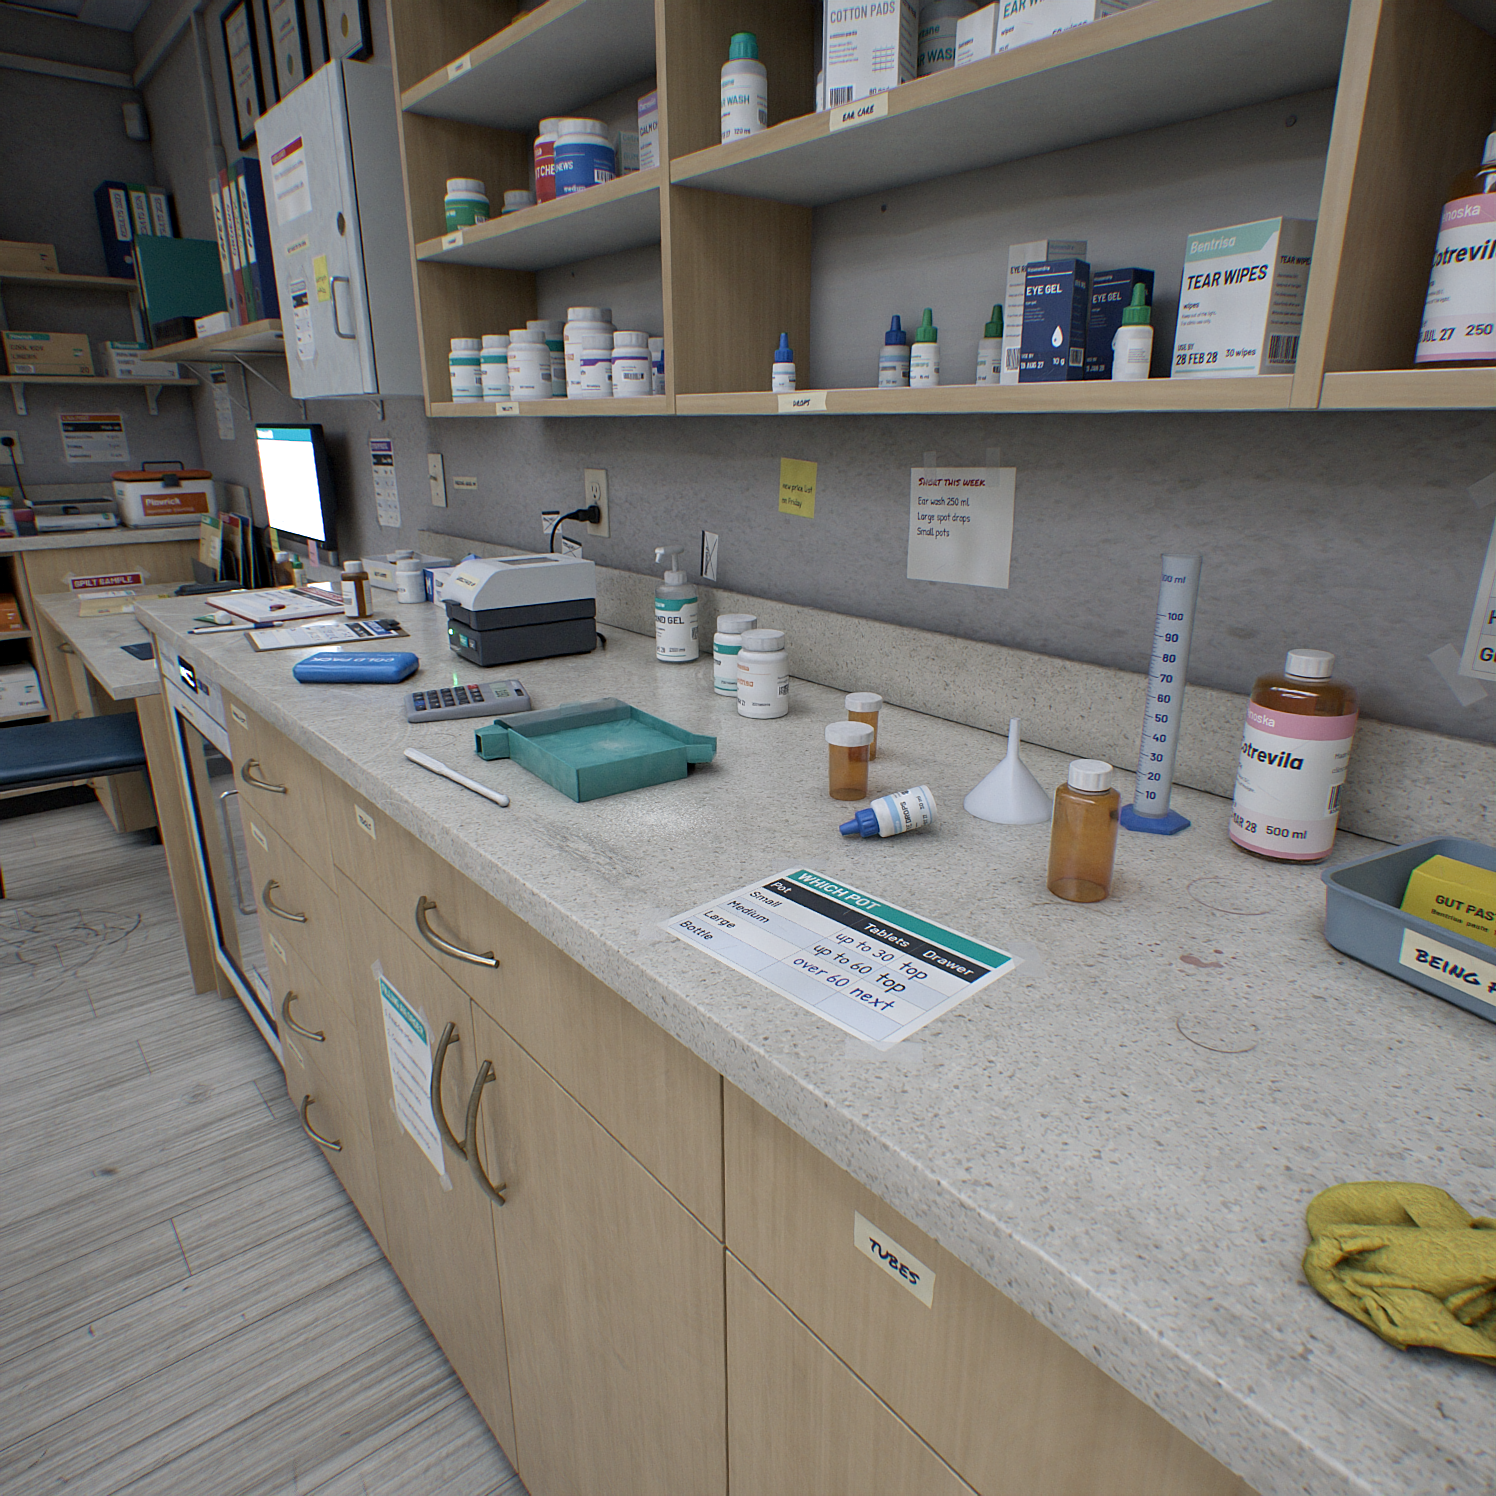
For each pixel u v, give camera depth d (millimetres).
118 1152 1824
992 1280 463
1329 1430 359
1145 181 913
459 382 1644
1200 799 953
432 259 1618
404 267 1717
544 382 1500
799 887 775
